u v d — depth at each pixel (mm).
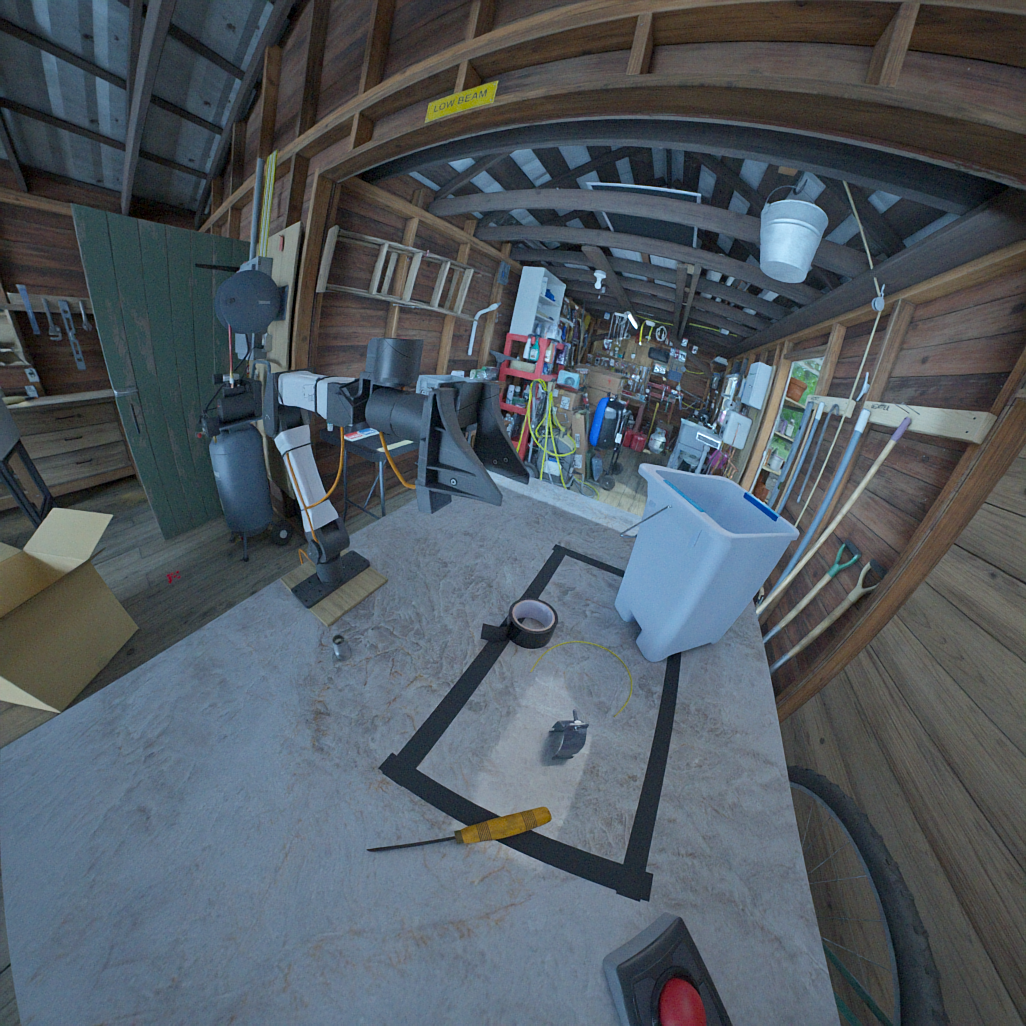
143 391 970
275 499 2057
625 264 2221
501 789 329
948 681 325
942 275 470
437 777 327
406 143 694
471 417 359
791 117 315
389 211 1339
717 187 1417
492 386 350
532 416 2996
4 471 585
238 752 250
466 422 353
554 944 155
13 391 836
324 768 285
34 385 942
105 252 581
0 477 573
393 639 537
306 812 225
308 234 979
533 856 244
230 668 350
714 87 323
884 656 525
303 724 330
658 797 324
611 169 1618
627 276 2736
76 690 485
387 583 664
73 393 1168
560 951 150
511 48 417
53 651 438
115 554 1050
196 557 1327
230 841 164
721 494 710
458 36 470
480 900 189
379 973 114
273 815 206
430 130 629
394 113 674
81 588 563
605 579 831
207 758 224
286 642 445
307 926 129
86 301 1043
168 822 149
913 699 386
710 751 393
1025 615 226
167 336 986
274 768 256
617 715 470
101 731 177
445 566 761
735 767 358
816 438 1474
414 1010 97
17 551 471
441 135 658
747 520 642
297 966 101
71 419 1047
